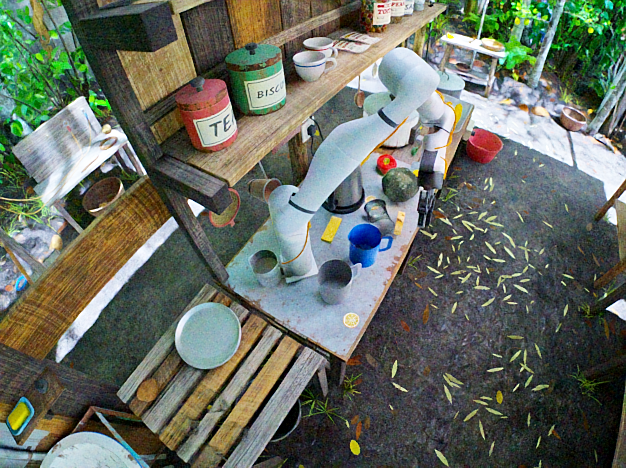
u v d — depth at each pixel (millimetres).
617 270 1506
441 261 1915
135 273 1928
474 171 2415
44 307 542
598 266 1807
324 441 1322
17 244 1514
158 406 718
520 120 2913
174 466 1226
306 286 970
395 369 1526
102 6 352
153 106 534
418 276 1856
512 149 2600
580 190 2271
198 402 730
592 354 1444
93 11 325
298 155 1325
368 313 908
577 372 1396
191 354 801
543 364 1458
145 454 1115
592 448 1121
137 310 1762
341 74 742
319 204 721
